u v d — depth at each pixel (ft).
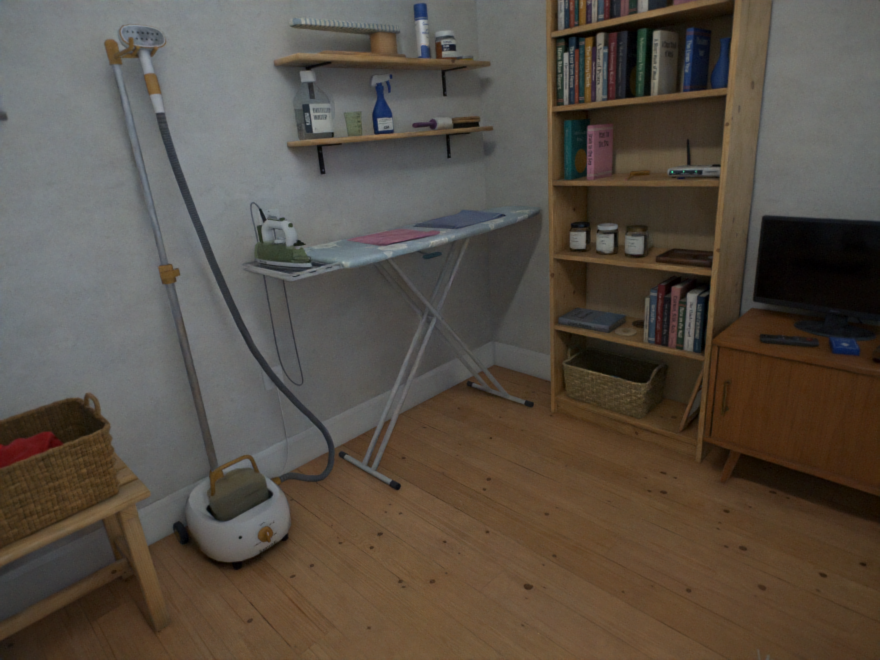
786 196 6.342
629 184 6.596
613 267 8.030
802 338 5.706
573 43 6.650
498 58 8.504
